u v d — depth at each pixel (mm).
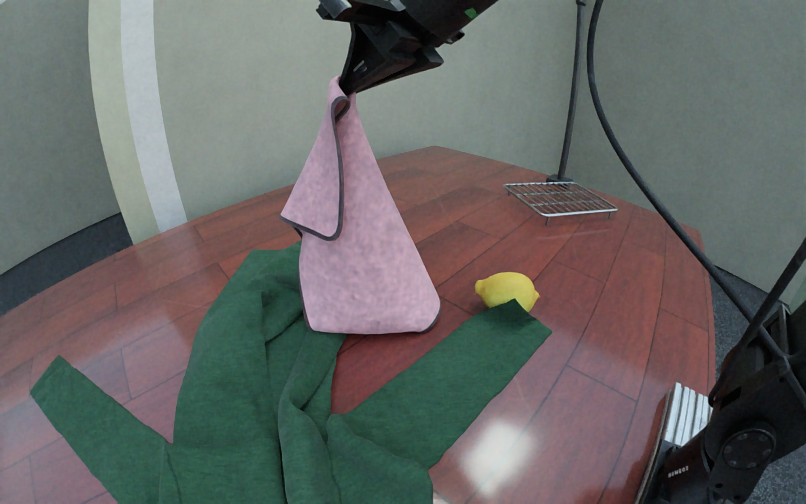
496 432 228
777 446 55
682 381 241
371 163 264
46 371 199
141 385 234
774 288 52
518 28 1309
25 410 141
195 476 162
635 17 1523
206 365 249
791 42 608
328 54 736
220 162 656
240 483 170
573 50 1939
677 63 1468
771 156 1144
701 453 109
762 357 89
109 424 182
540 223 557
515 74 1446
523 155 1859
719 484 80
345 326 298
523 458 205
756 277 1476
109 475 139
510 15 1221
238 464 182
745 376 91
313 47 696
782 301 1283
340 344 305
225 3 483
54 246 1929
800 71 655
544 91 1776
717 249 1724
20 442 105
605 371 271
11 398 139
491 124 1453
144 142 498
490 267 435
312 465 181
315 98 771
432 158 910
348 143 249
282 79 680
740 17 878
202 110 571
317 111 793
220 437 201
